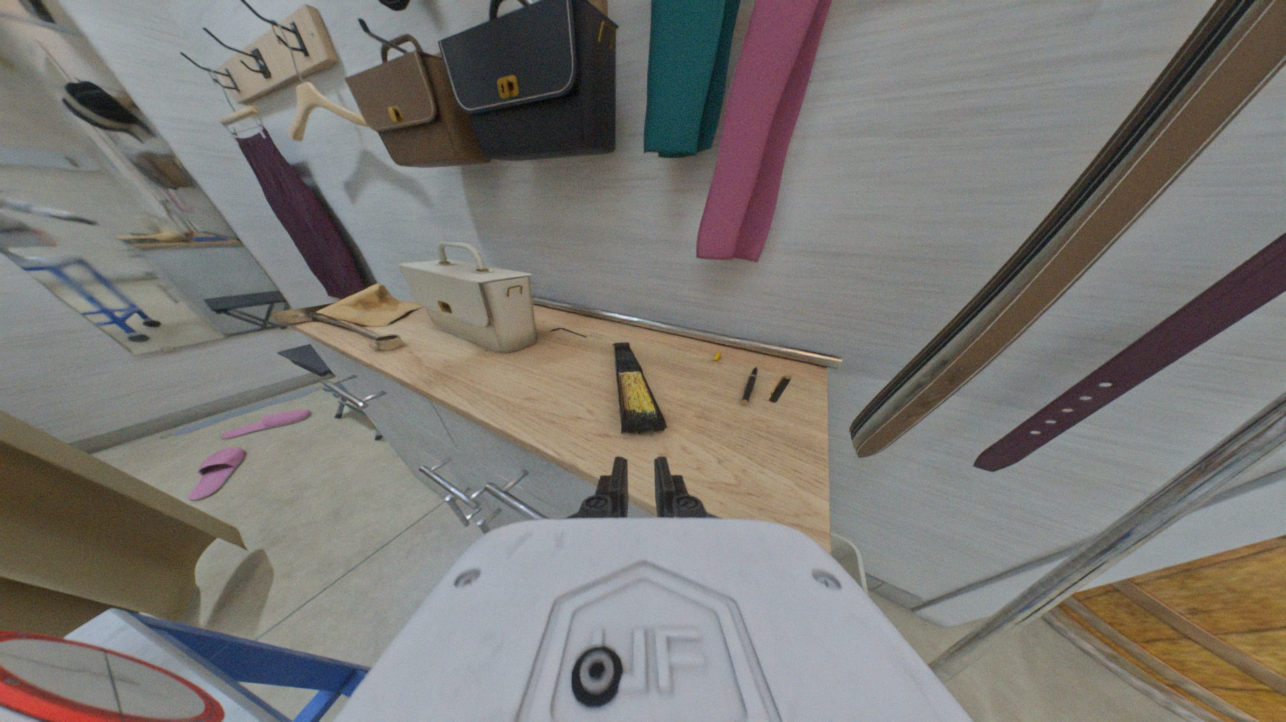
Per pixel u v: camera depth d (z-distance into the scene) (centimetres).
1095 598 59.1
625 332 56.9
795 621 5.5
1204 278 27.4
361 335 51.8
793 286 44.9
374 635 62.2
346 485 95.6
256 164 102.0
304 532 81.4
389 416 59.5
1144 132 22.0
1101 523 41.7
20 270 84.8
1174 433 33.6
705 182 43.3
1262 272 22.6
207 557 75.0
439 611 6.0
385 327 55.7
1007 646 63.5
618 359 42.6
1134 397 33.6
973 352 30.4
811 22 28.9
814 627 5.4
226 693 20.9
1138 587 53.2
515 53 34.9
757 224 40.7
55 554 45.0
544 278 70.8
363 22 42.8
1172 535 37.7
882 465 53.5
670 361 45.9
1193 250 26.9
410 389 39.1
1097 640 60.3
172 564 60.5
